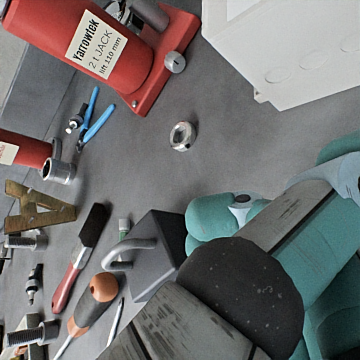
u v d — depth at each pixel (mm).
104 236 352
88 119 460
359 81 171
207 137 260
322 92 184
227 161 237
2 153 473
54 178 440
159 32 326
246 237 55
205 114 268
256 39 139
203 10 171
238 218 110
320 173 66
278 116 211
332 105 183
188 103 290
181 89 304
